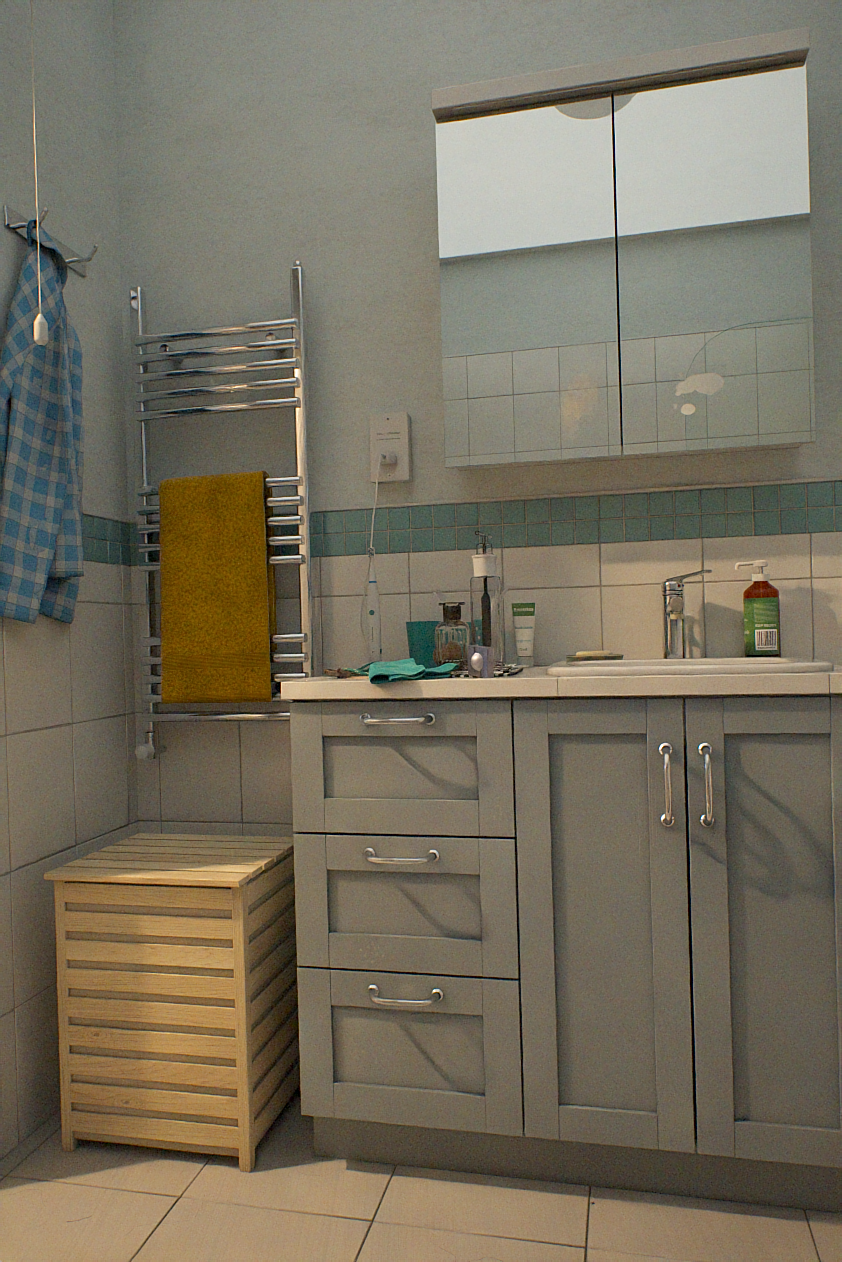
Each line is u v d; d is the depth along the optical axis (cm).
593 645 185.1
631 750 141.4
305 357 191.7
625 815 141.7
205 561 193.4
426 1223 140.5
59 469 170.4
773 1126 136.5
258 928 162.3
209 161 203.9
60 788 180.5
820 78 175.0
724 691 136.3
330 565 197.6
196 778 205.4
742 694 138.6
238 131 202.2
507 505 188.7
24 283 168.4
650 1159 146.4
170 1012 157.9
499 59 188.9
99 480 198.3
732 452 179.3
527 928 144.6
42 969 173.5
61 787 180.9
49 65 184.6
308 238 198.8
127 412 209.2
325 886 152.2
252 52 201.3
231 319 203.1
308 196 198.7
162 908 158.7
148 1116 159.8
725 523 179.1
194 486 193.8
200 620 193.5
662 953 139.9
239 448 203.0
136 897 159.2
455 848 147.1
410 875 149.7
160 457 207.4
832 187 174.7
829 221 174.9
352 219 196.5
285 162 199.8
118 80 208.8
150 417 197.9
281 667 200.5
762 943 137.3
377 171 195.1
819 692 133.3
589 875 143.1
